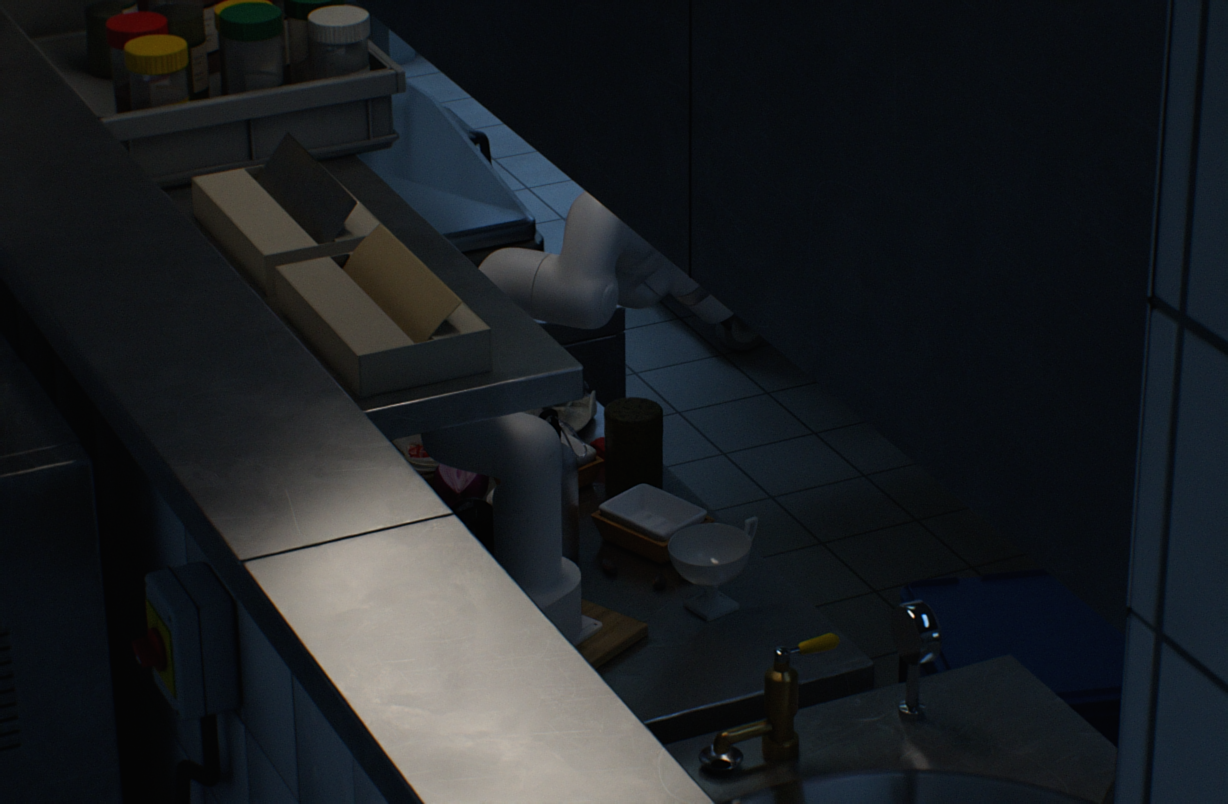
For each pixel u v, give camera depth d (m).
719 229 2.116
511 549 3.749
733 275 2.110
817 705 3.715
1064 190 1.710
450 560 2.794
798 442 6.297
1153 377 1.383
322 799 2.882
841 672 3.784
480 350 3.427
